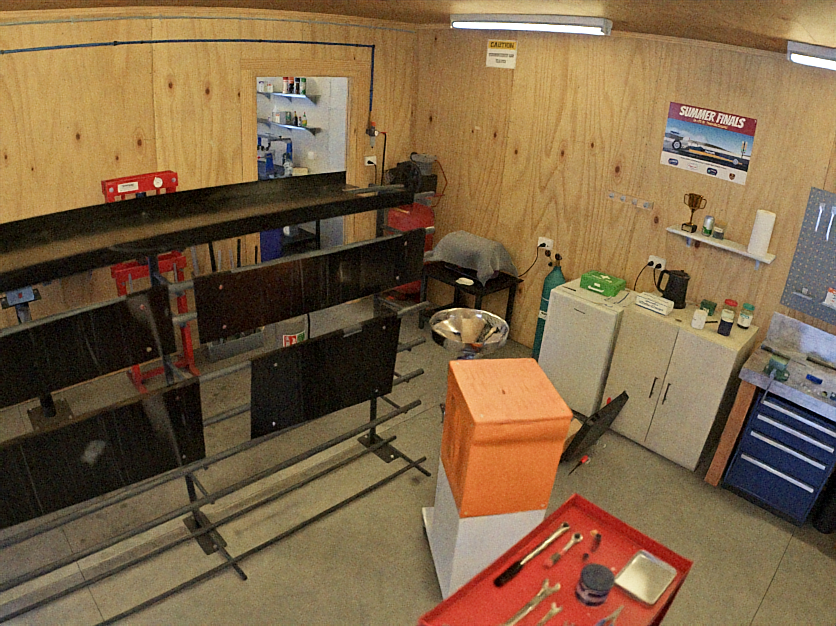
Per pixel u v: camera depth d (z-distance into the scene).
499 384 2.038
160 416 2.007
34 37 2.681
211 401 3.732
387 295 5.603
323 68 4.178
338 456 3.320
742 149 3.033
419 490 3.099
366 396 2.795
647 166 3.543
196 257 3.952
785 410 2.744
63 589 2.210
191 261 4.054
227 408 3.674
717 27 2.355
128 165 3.443
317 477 2.987
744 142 3.010
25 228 1.749
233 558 2.411
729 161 3.119
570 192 4.046
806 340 3.021
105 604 2.186
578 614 1.489
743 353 3.090
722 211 3.249
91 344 1.719
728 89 2.978
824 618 2.233
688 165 3.327
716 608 2.360
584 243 4.082
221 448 3.292
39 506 1.747
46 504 1.766
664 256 3.638
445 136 4.780
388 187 2.656
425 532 2.811
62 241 1.694
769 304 3.172
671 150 3.382
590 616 1.482
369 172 4.936
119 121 3.282
